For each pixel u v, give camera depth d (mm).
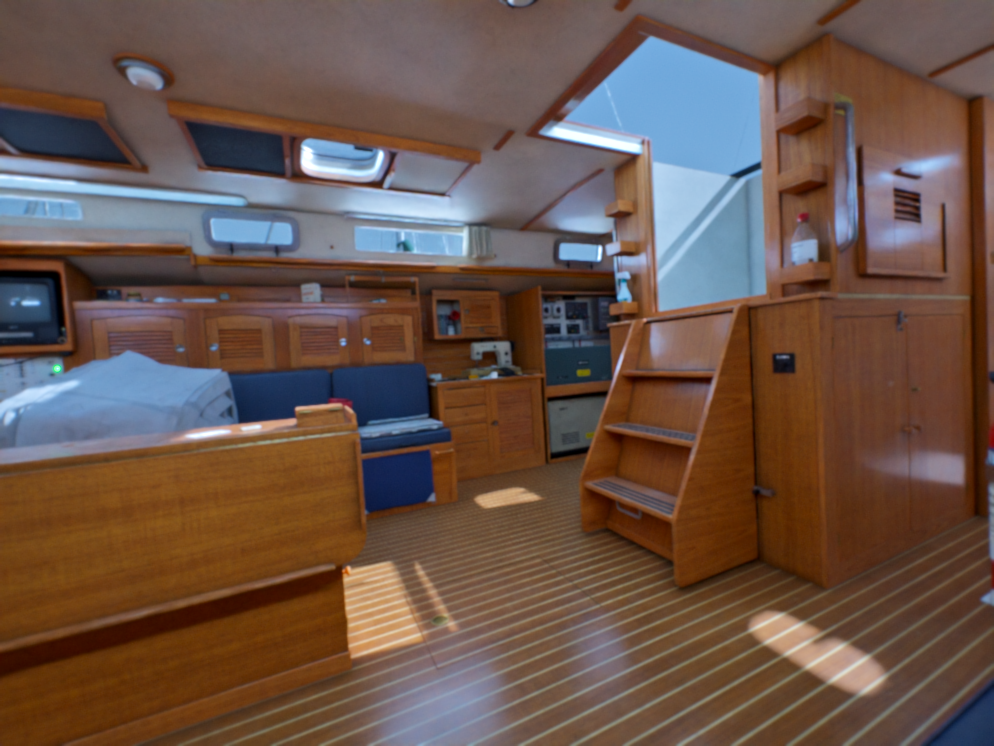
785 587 1529
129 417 1910
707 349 1819
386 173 2321
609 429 2060
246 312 2718
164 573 998
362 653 1313
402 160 2125
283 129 1780
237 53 1401
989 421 1972
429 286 3451
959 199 1920
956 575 1540
